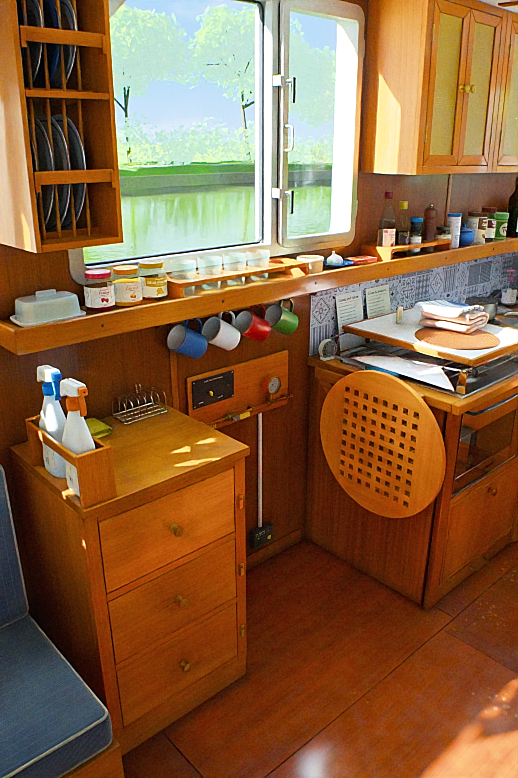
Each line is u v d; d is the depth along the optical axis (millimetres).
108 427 1693
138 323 1612
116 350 1775
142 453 1599
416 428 1971
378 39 2064
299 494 2532
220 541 1692
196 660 1760
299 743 1710
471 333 2233
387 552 2301
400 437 2011
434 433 1907
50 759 1204
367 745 1702
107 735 1295
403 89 2045
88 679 1629
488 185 2872
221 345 1931
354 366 2233
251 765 1645
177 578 1618
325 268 2177
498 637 2087
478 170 2346
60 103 1352
